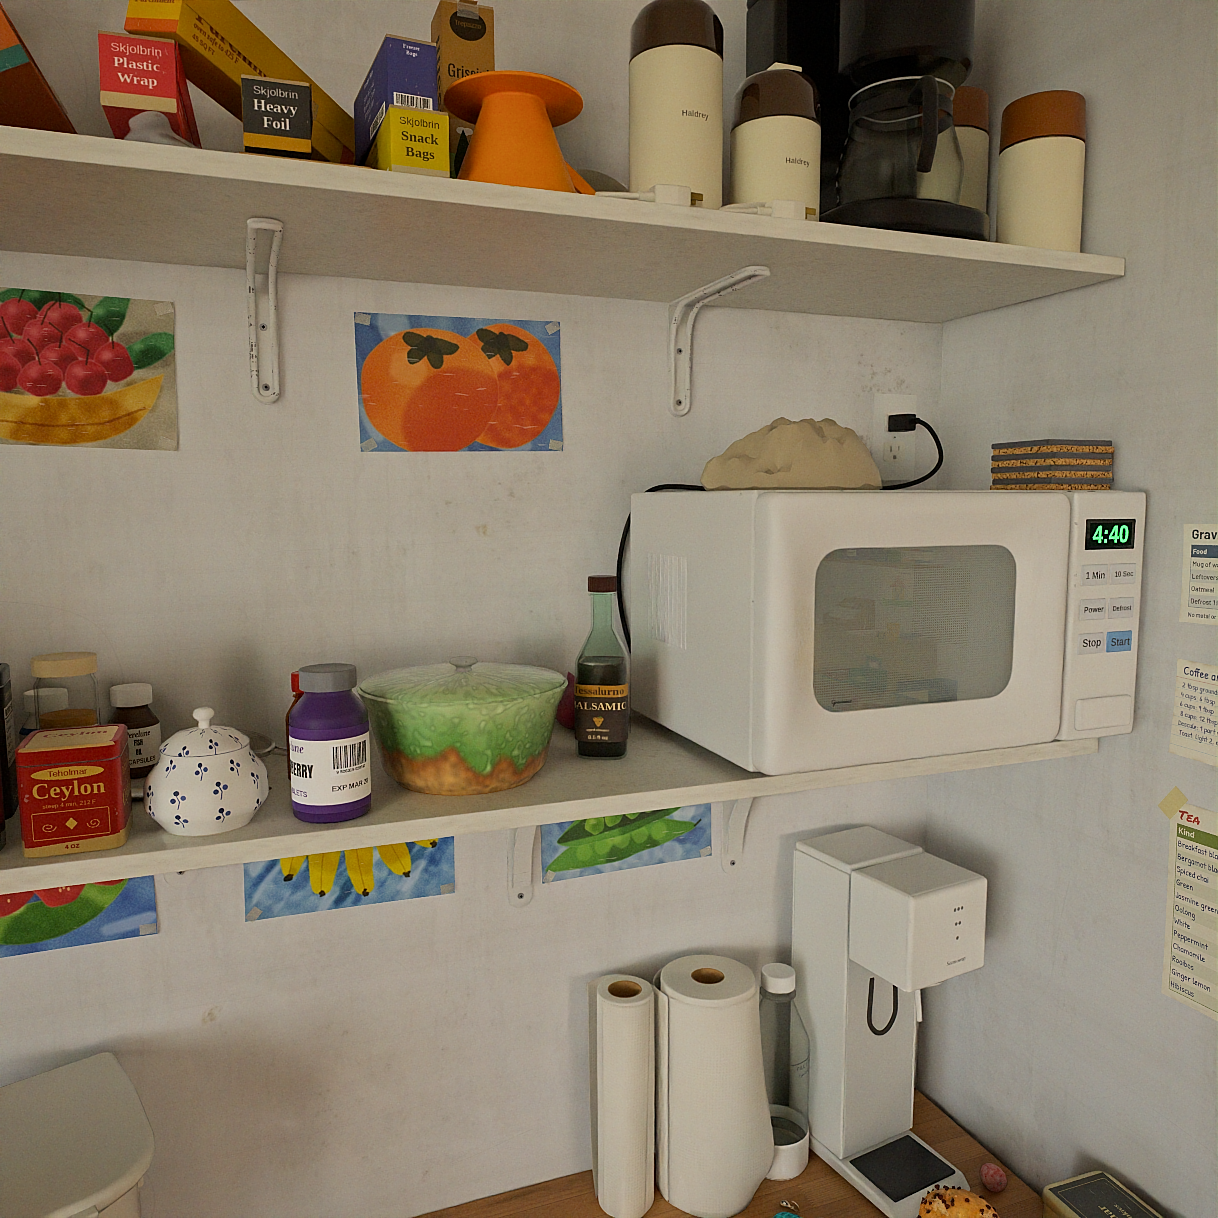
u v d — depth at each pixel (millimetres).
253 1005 1078
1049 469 1011
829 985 1230
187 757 770
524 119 824
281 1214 1115
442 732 853
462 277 1035
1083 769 1129
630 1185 1150
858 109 1010
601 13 1104
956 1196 1095
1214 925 981
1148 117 1013
